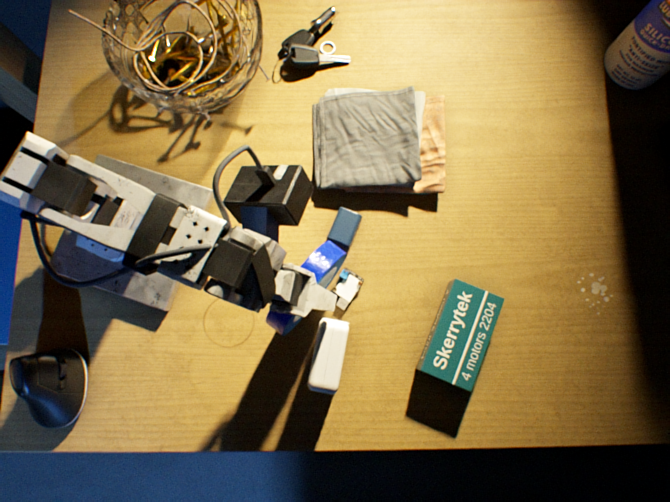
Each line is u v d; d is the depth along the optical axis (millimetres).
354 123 577
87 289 557
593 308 549
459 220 570
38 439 524
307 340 544
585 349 540
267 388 534
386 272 558
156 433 525
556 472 1220
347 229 553
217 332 546
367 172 561
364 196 577
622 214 570
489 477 1219
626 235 565
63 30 625
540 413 526
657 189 576
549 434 522
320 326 469
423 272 558
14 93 694
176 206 310
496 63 611
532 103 600
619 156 585
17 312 552
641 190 576
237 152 327
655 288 553
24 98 709
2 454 1237
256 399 531
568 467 1222
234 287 340
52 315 551
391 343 542
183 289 556
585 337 542
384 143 572
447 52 614
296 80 608
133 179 565
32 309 553
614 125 593
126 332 547
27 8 1502
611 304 549
